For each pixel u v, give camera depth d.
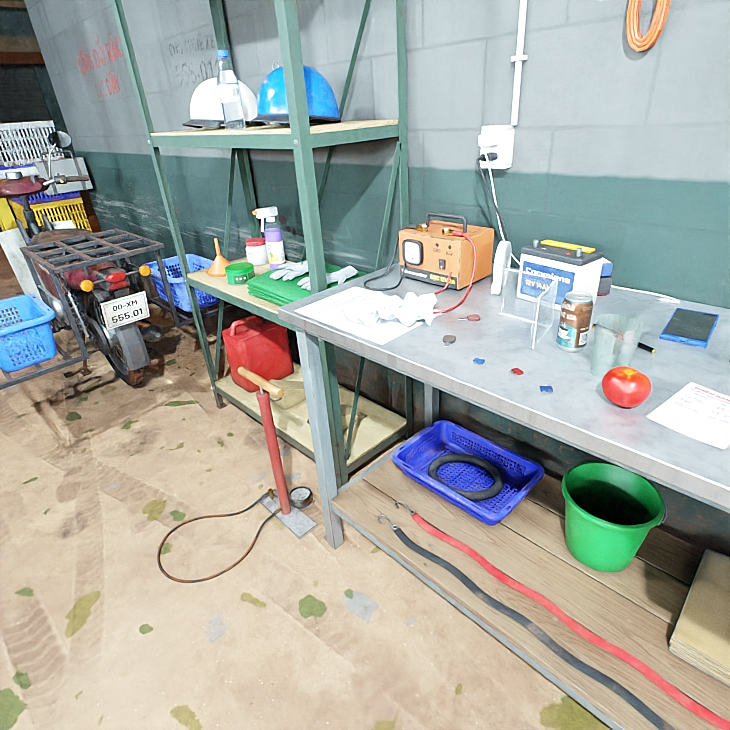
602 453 0.665
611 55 0.984
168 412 2.334
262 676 1.215
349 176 1.663
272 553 1.551
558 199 1.175
